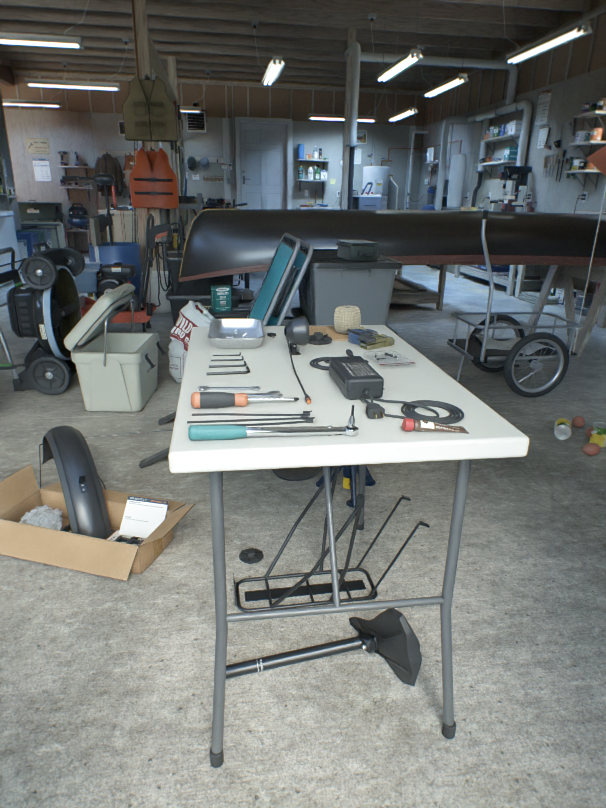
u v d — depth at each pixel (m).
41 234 8.701
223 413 1.025
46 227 9.273
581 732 1.246
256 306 3.271
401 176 11.451
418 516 2.078
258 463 0.896
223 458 0.884
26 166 10.418
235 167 10.941
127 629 1.511
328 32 7.476
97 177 5.211
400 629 1.320
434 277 8.420
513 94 7.702
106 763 1.155
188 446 0.892
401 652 1.327
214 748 1.145
